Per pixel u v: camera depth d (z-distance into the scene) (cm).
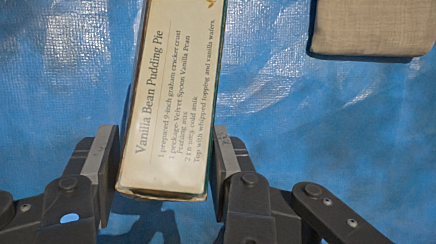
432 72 35.8
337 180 36.1
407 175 37.5
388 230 38.4
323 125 34.6
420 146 37.1
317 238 10.4
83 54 29.0
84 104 29.8
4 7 27.4
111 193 12.5
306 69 33.1
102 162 11.2
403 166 37.2
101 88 29.8
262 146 33.7
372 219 37.7
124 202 32.0
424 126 36.8
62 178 10.2
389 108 35.6
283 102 33.3
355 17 31.4
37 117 29.3
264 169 34.2
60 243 7.4
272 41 32.0
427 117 36.7
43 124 29.5
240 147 13.5
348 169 36.0
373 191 37.1
